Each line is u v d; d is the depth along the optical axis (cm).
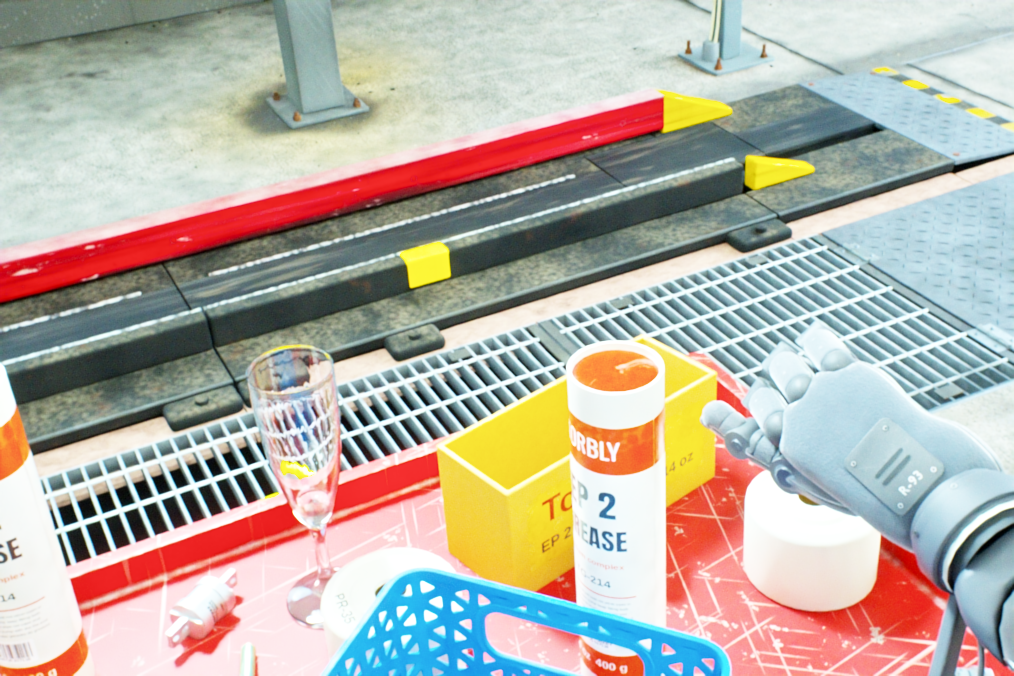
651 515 76.0
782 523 87.6
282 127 355.1
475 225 294.5
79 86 387.5
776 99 344.1
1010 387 236.4
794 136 324.2
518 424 95.4
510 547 88.4
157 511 253.9
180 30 425.1
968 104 339.3
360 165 300.7
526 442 96.8
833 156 313.3
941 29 386.4
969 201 296.4
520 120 350.4
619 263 276.2
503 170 313.7
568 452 100.5
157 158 342.0
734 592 90.9
